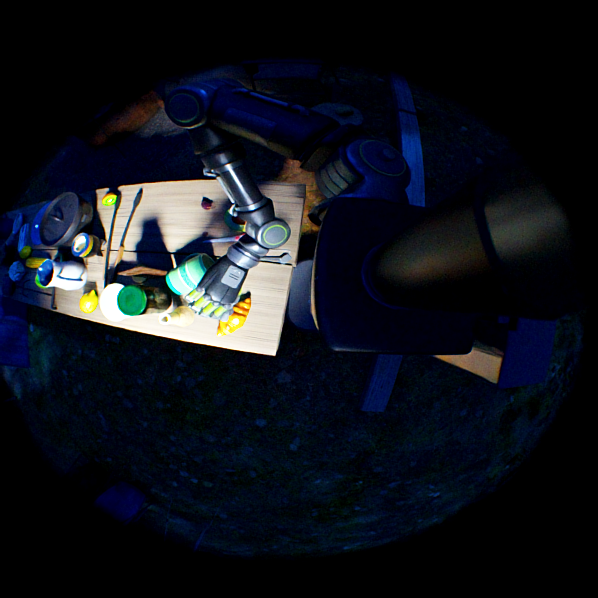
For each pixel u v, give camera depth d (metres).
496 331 0.209
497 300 0.065
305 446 1.493
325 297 0.218
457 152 1.316
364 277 0.213
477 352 0.240
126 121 1.298
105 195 0.651
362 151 0.221
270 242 0.463
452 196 0.073
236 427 1.516
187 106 0.219
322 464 1.491
